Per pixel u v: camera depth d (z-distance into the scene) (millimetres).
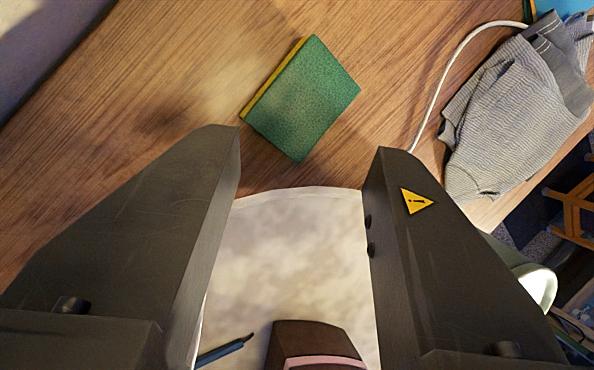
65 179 202
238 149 111
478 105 289
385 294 83
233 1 199
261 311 178
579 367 56
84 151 200
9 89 158
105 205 76
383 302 84
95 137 199
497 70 282
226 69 212
